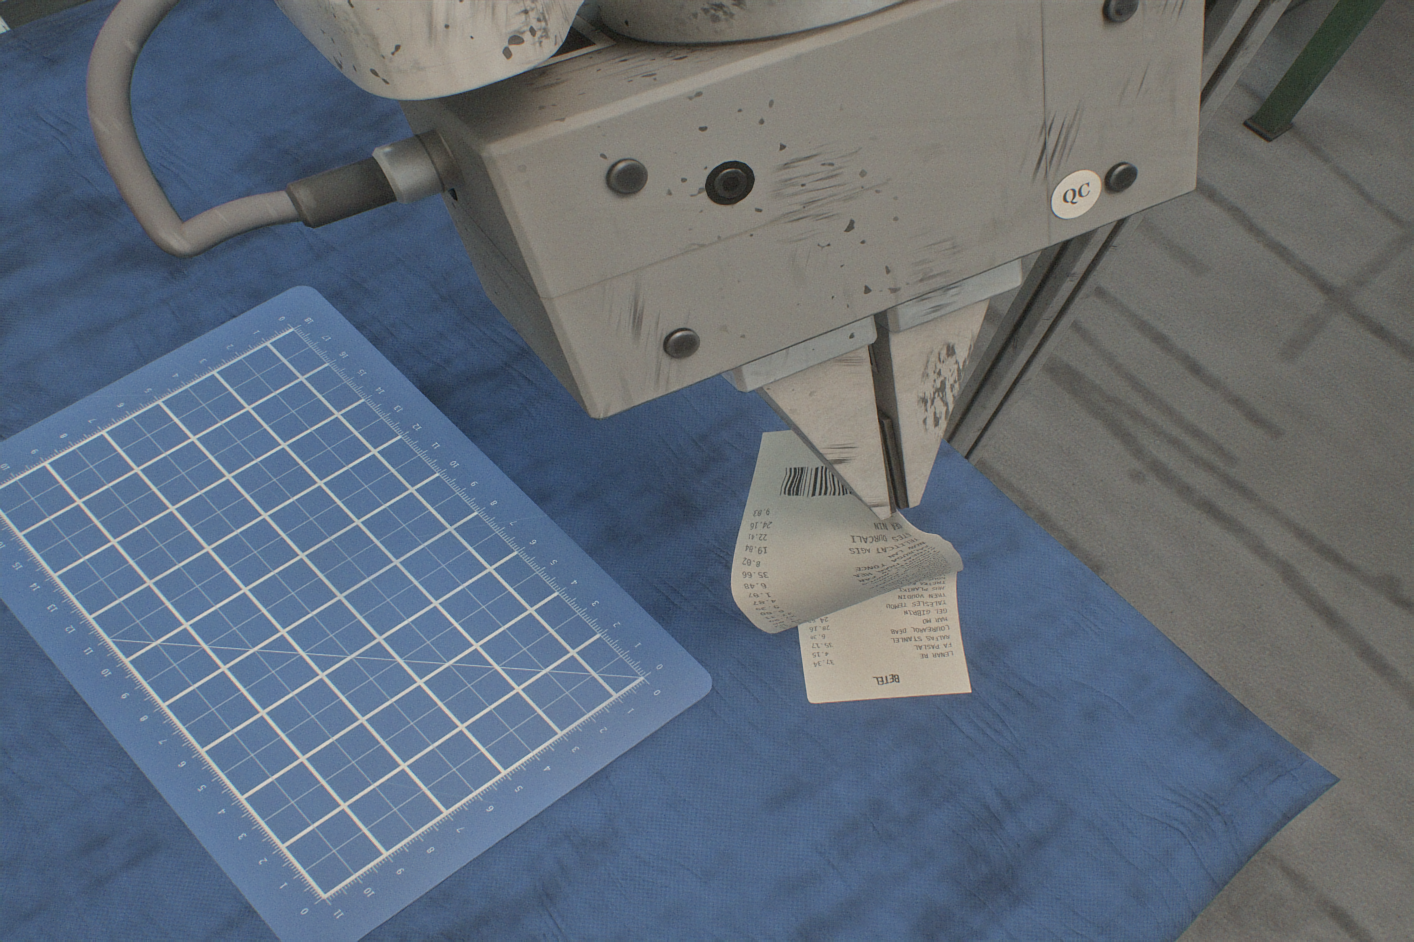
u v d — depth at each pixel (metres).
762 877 0.458
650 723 0.479
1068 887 0.456
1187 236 1.798
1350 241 1.805
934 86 0.205
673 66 0.193
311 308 0.553
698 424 0.538
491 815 0.462
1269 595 1.563
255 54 0.617
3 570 0.495
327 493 0.515
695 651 0.495
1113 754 0.478
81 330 0.547
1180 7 0.215
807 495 0.336
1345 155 1.874
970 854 0.462
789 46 0.191
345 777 0.466
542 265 0.196
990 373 1.258
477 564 0.504
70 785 0.463
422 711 0.477
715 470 0.529
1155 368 1.700
